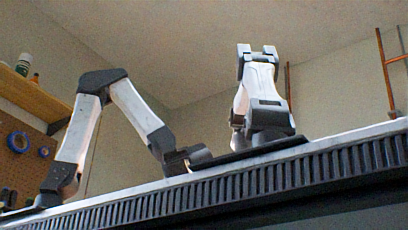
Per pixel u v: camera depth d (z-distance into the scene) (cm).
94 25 288.6
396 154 53.5
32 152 243.8
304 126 281.5
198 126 335.5
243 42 294.3
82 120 117.0
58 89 273.9
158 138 113.8
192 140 332.2
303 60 305.6
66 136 114.3
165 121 352.4
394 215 68.4
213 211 65.9
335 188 57.6
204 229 68.7
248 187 62.7
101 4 273.7
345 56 288.6
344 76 281.8
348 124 264.4
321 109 280.1
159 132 115.5
